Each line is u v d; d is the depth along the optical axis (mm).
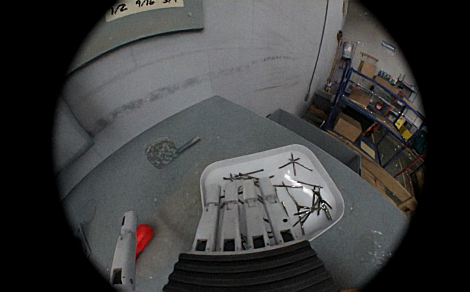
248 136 243
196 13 165
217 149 218
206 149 218
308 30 559
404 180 804
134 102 206
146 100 228
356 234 98
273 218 79
